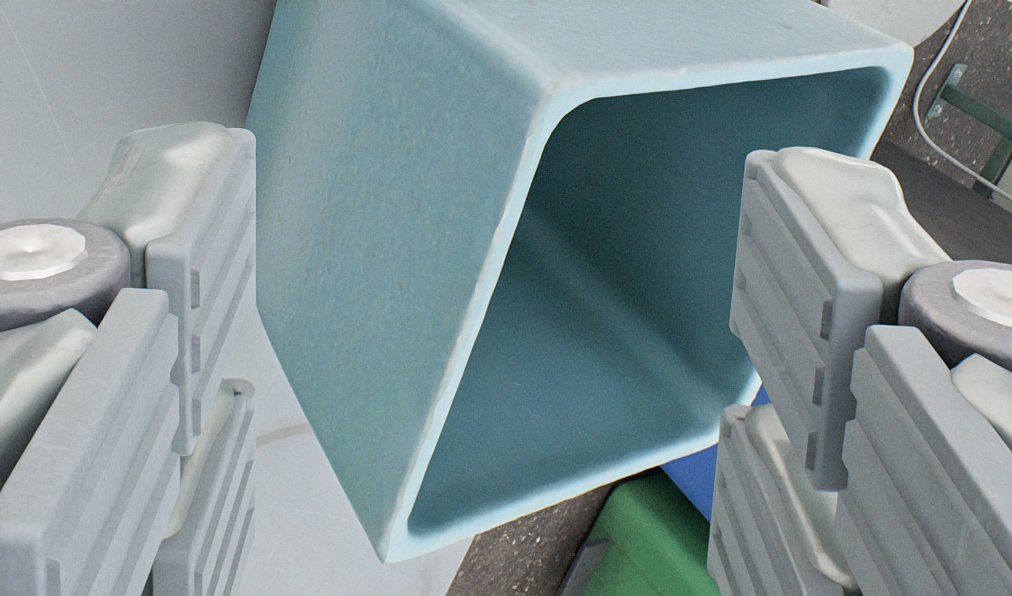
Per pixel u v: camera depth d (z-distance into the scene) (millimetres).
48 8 223
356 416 201
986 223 1831
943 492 78
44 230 101
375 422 196
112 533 81
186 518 113
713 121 244
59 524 72
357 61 202
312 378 212
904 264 101
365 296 199
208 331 107
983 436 80
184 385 105
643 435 236
